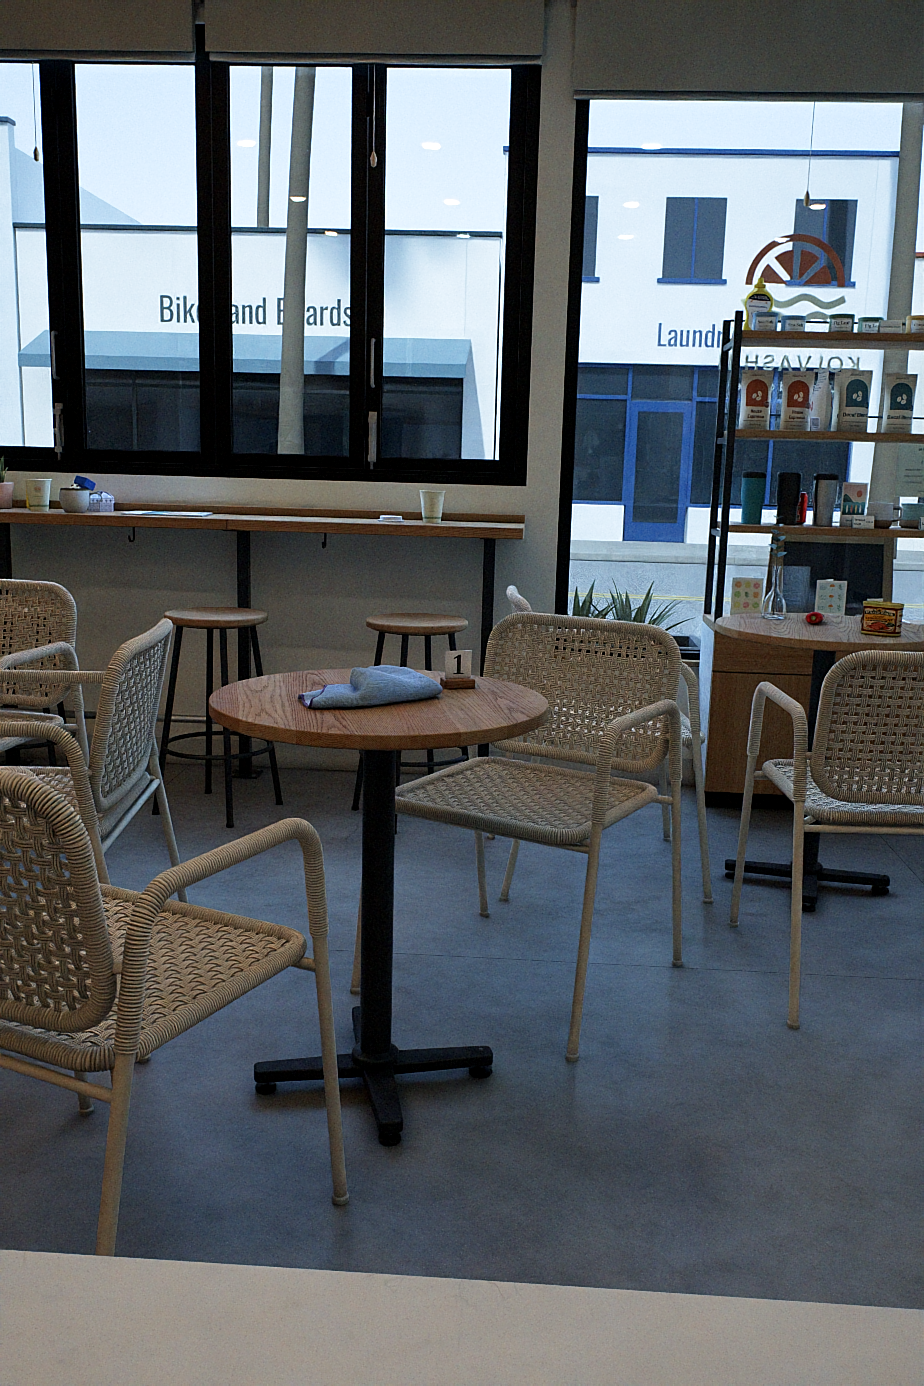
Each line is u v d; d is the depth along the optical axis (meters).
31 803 1.321
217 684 4.502
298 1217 1.863
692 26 3.914
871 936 3.055
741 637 3.147
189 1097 2.201
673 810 2.711
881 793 2.533
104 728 2.224
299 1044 2.410
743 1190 1.965
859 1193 1.966
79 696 3.225
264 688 2.184
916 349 4.052
